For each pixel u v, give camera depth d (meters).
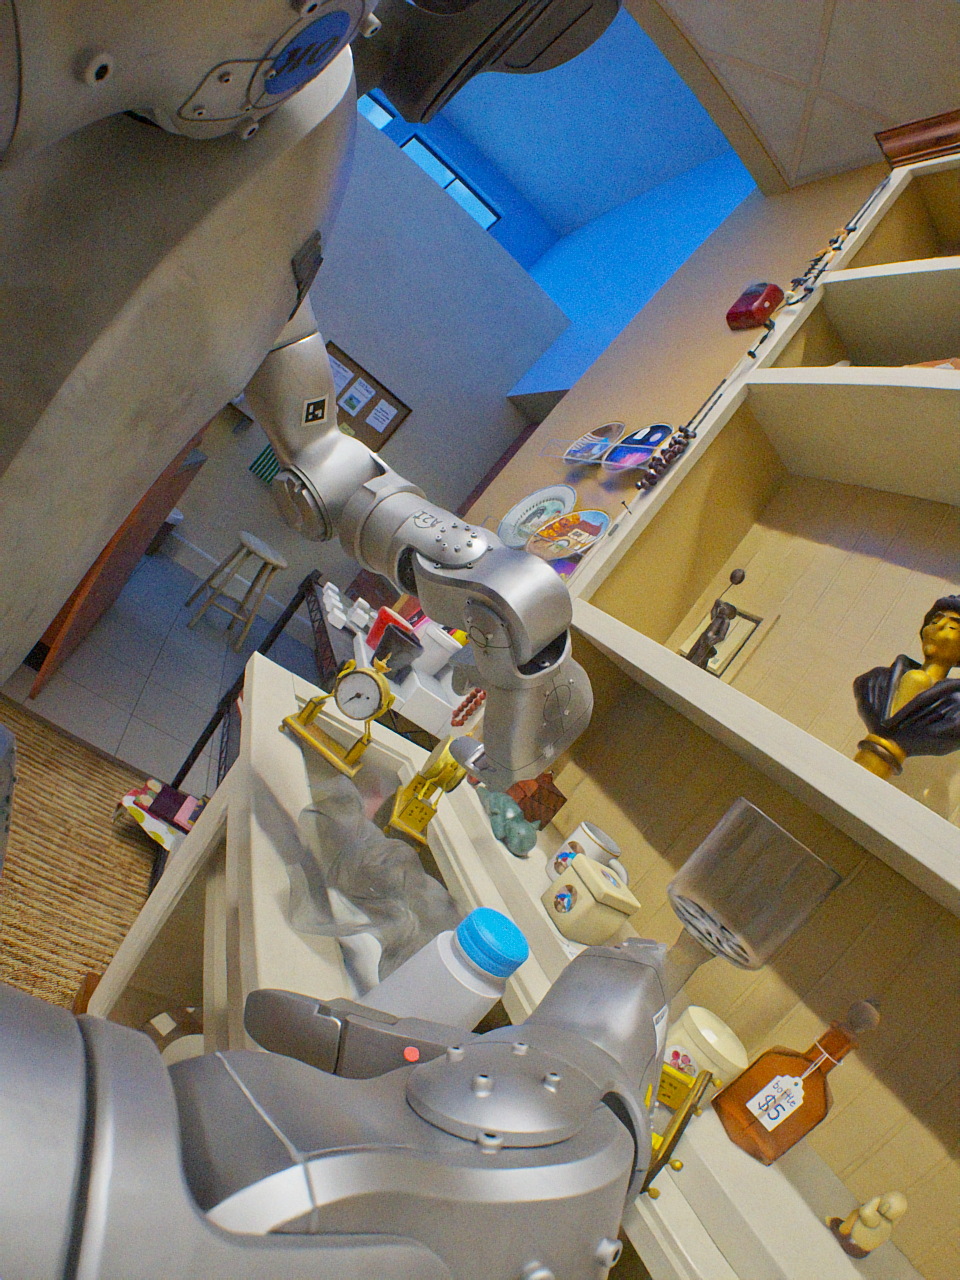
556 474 1.526
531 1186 0.066
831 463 0.751
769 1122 0.310
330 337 3.060
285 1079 0.072
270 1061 0.077
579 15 0.182
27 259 0.101
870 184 1.176
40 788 1.058
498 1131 0.076
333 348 3.085
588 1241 0.065
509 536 1.409
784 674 0.689
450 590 0.320
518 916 0.530
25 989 0.664
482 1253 0.058
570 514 1.294
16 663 0.194
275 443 0.371
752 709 0.471
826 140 1.271
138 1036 0.057
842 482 0.769
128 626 2.048
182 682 2.032
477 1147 0.073
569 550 1.189
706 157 3.961
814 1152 0.359
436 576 0.320
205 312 0.139
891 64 0.903
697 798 0.688
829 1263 0.223
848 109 1.119
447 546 0.321
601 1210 0.068
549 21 0.188
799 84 1.141
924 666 0.440
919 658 0.559
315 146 0.123
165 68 0.061
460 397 3.517
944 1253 0.238
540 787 0.725
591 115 4.236
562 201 5.809
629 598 0.820
